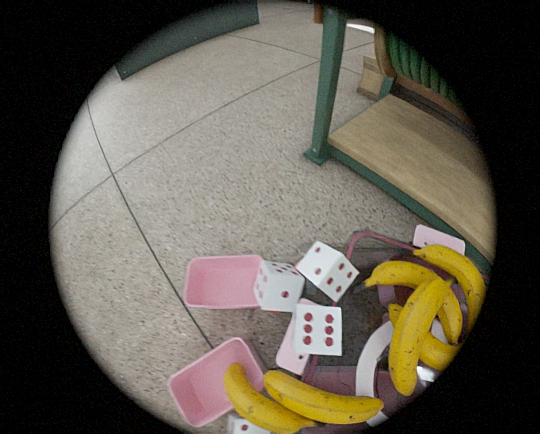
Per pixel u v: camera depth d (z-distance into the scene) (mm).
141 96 801
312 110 636
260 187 493
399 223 421
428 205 370
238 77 792
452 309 221
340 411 176
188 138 609
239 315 355
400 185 396
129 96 822
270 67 821
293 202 465
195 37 1070
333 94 373
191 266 342
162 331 347
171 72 900
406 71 293
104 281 399
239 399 205
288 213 451
